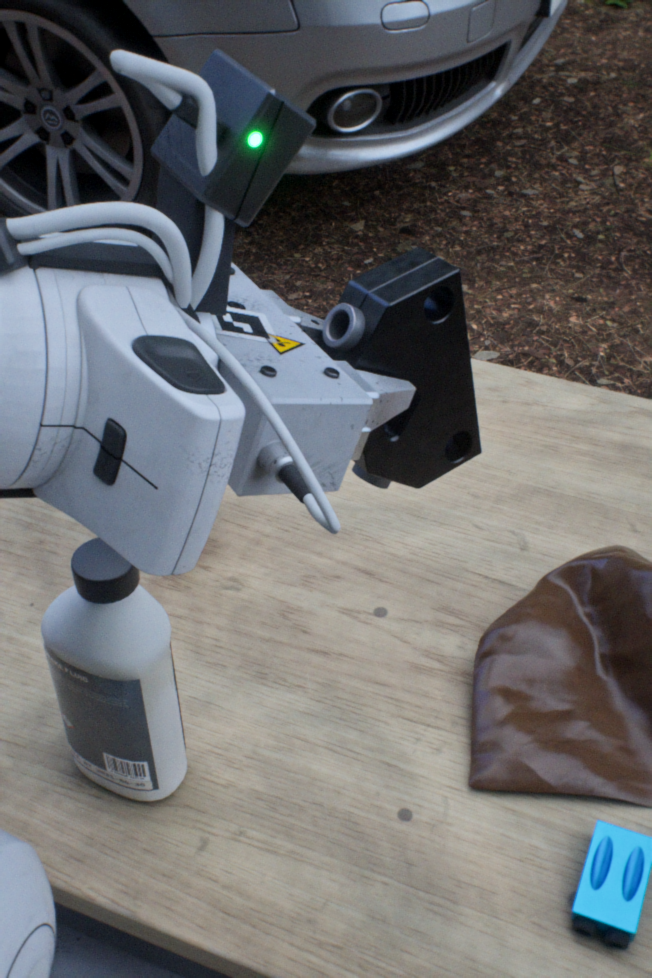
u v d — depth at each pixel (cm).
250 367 40.4
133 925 66.7
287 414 39.6
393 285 47.0
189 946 65.3
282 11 228.0
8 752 74.6
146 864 68.6
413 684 78.4
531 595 81.0
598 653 79.3
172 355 36.4
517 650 77.3
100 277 37.6
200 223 38.8
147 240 37.0
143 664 62.8
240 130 36.9
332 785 72.5
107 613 61.4
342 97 243.4
